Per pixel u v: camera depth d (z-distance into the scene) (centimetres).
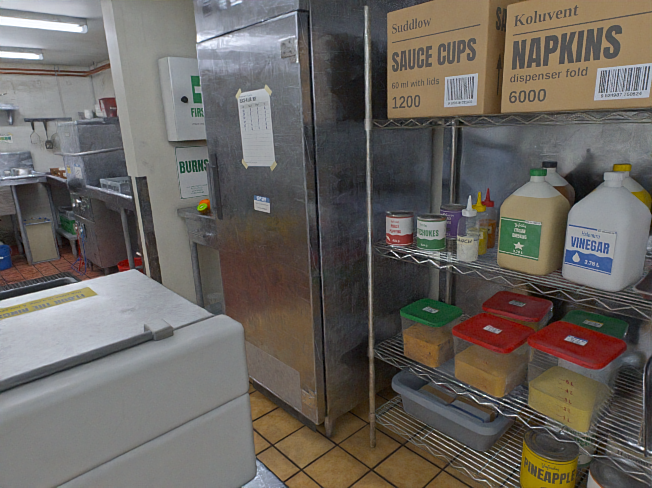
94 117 499.2
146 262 257.4
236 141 181.7
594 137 154.3
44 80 502.0
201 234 231.7
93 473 46.2
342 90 157.9
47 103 507.6
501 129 177.5
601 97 103.2
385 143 178.4
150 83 234.5
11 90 483.4
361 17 158.0
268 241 179.7
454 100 131.5
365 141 155.2
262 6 152.7
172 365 50.0
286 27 145.0
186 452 53.3
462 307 209.6
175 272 262.6
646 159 144.5
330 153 159.2
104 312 61.6
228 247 205.9
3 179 437.5
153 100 237.1
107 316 60.2
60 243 531.7
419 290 213.5
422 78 138.2
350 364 187.7
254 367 211.6
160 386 49.5
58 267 459.3
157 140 242.2
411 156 191.3
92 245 400.2
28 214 513.7
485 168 185.9
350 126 163.6
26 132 499.0
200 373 52.7
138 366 47.5
